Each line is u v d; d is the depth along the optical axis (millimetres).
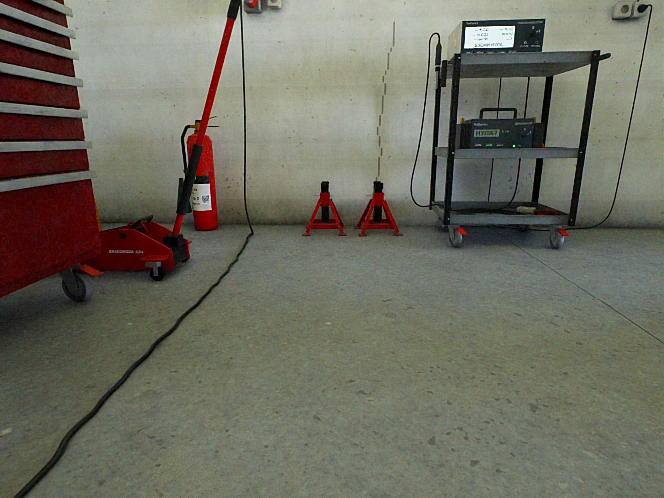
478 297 1387
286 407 826
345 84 2359
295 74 2366
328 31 2296
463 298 1380
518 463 680
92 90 2477
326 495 621
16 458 698
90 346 1076
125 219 2671
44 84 1130
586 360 991
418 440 733
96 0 2347
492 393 866
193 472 666
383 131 2409
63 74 1202
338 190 2517
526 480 646
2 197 1002
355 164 2469
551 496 617
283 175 2519
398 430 758
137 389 889
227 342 1092
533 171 2401
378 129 2408
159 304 1348
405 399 848
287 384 903
